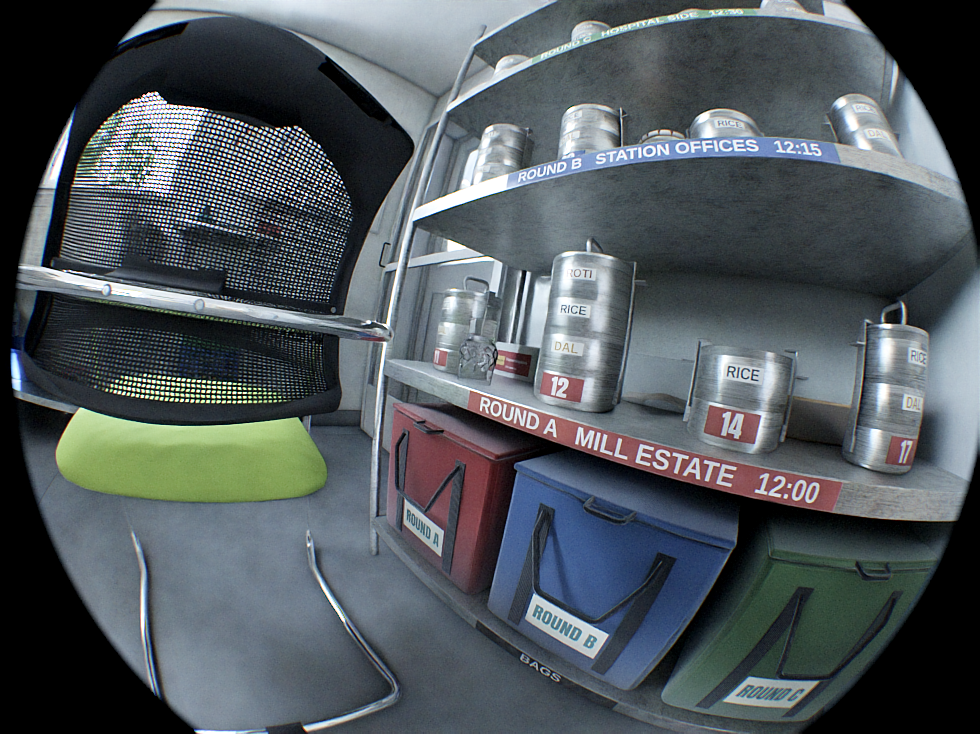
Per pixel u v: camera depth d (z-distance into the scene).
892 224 0.124
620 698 0.208
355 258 0.321
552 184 0.423
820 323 0.421
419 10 0.912
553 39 0.599
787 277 0.457
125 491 0.111
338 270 0.332
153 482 0.147
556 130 0.699
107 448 0.108
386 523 0.666
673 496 0.347
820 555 0.136
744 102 0.354
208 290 0.172
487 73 1.401
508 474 0.489
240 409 0.198
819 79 0.158
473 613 0.418
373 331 0.293
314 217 0.273
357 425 1.761
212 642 0.167
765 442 0.234
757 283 0.542
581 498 0.356
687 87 0.398
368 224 0.311
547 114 0.636
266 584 0.407
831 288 0.398
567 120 0.443
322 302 0.322
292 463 0.314
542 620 0.352
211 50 0.066
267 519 0.642
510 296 1.070
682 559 0.248
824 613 0.092
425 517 0.563
